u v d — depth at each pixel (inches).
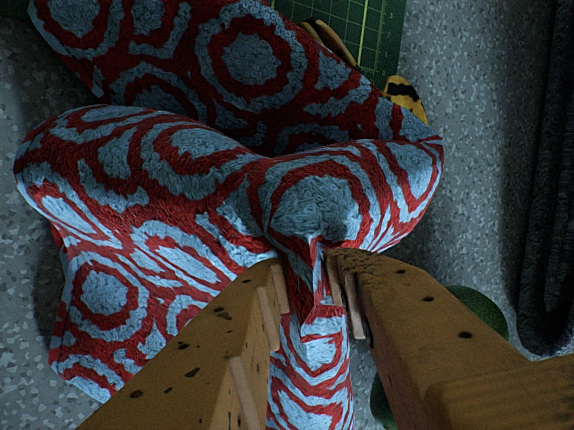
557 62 11.28
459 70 10.21
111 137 4.73
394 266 2.99
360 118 5.95
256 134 6.58
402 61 9.43
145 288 6.17
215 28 5.67
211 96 6.31
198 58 5.95
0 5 6.04
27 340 6.70
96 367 6.55
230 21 5.59
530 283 11.59
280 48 5.68
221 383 2.15
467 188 10.70
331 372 4.53
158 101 6.56
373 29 8.87
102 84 6.45
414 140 6.02
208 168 3.93
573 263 10.98
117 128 4.82
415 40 9.54
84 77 6.39
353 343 9.57
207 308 2.88
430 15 9.66
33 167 5.03
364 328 2.97
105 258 6.16
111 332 6.50
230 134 6.73
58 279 6.82
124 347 6.52
